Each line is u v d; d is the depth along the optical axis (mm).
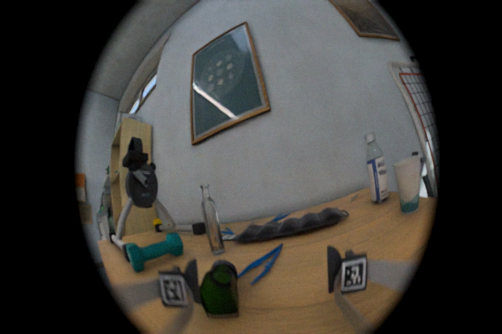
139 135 859
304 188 598
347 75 542
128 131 742
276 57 673
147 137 948
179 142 861
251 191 676
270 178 650
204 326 85
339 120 558
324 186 570
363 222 223
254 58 694
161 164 927
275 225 375
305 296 115
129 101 1702
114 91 1564
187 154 826
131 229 635
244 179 690
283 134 641
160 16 993
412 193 119
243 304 125
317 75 597
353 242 178
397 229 122
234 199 702
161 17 1020
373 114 493
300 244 261
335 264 82
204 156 778
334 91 568
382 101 469
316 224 298
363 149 513
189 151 822
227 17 836
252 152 685
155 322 66
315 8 596
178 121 882
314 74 602
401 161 172
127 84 1710
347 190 532
